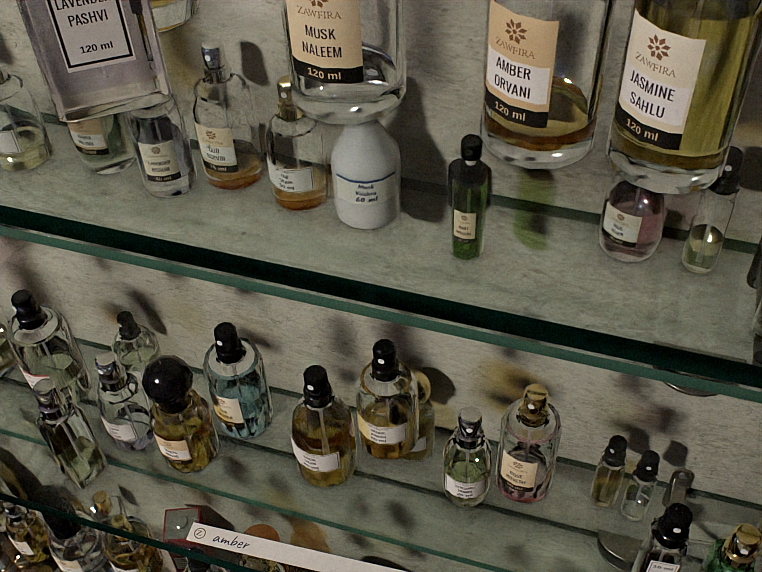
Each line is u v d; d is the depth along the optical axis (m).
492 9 0.354
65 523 0.837
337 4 0.372
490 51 0.367
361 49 0.389
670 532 0.502
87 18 0.394
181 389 0.586
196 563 0.811
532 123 0.374
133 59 0.414
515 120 0.377
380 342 0.586
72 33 0.397
